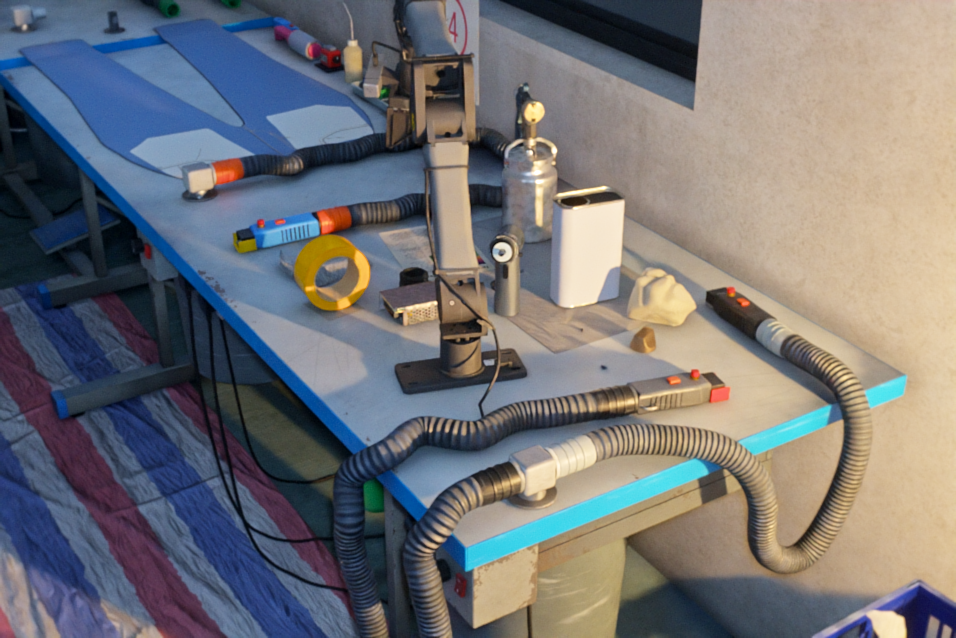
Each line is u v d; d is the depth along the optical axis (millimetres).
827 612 2304
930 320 1931
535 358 1999
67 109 2969
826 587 2289
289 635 2568
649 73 2445
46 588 2689
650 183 2422
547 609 1994
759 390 1918
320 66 3226
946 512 2002
